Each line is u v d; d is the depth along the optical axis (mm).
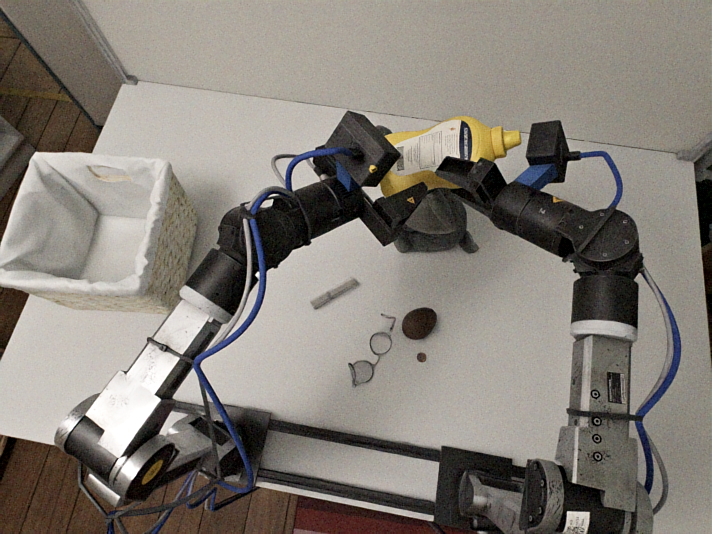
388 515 1575
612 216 437
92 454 410
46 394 883
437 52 903
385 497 793
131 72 1122
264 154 1064
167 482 550
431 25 848
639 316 917
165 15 937
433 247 924
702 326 908
